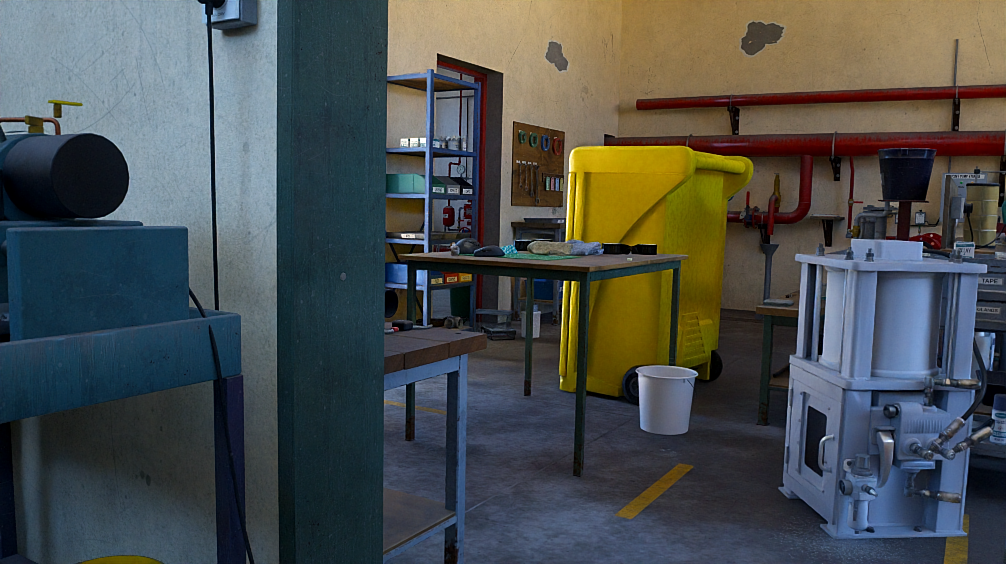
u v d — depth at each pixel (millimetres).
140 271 1137
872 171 7502
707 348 4484
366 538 1538
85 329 1070
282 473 1376
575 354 4272
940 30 7114
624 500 2724
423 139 5219
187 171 1454
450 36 6001
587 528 2476
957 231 7167
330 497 1442
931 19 7144
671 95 8456
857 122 7537
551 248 3498
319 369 1396
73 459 1722
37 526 1825
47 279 1020
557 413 3877
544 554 2280
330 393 1424
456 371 2026
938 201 7230
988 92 6751
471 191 5616
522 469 3029
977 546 2368
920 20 7191
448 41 5984
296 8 1288
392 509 2063
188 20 1426
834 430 2444
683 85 8381
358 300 1471
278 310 1352
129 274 1122
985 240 3443
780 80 7873
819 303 2665
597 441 3420
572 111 7821
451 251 3250
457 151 5409
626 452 3271
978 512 2649
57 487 1765
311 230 1355
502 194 6806
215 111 1404
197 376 1217
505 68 6704
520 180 6952
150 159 1508
